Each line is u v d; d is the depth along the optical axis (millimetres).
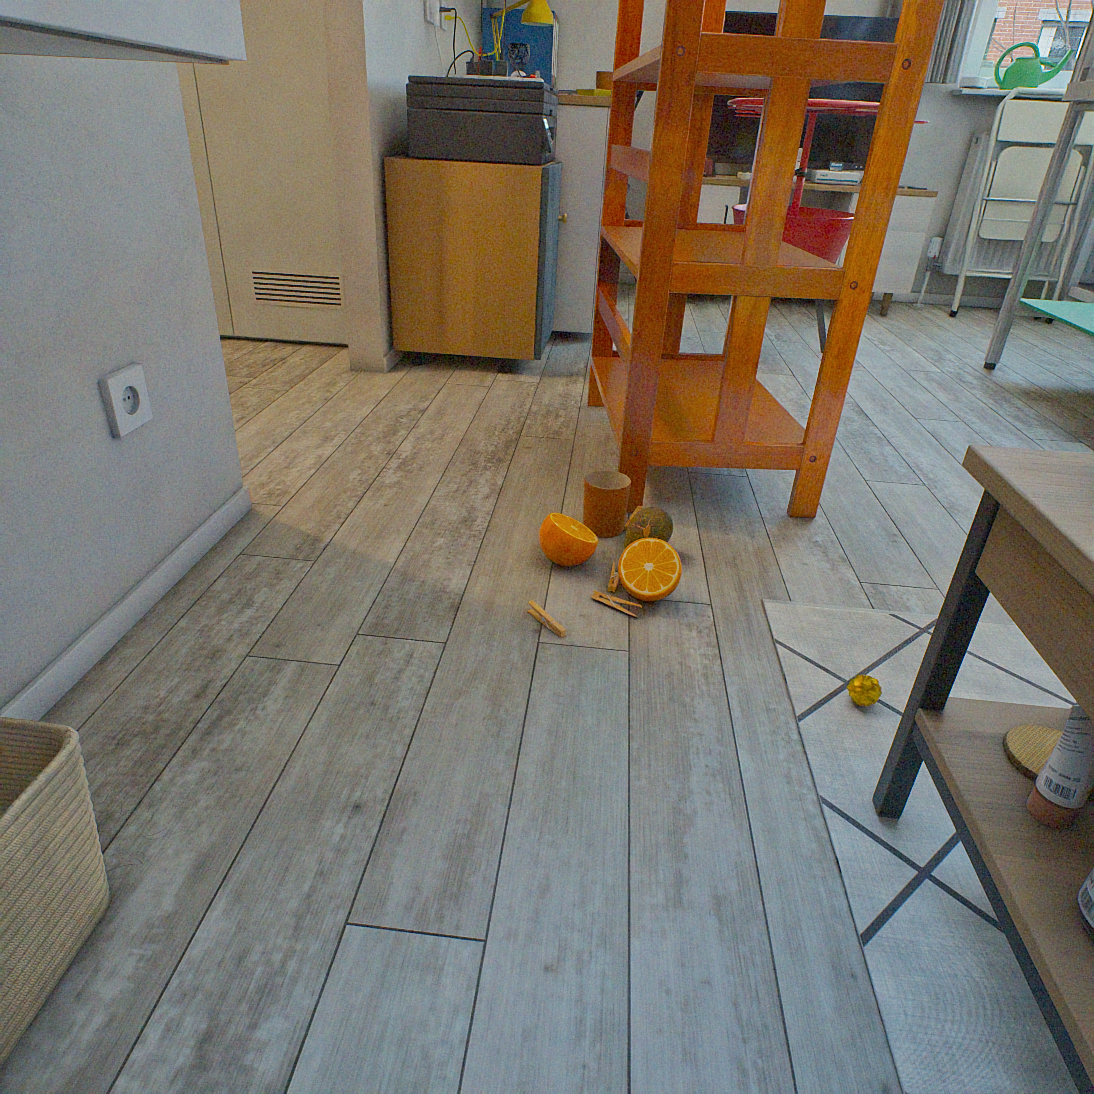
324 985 643
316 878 731
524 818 806
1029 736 708
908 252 3111
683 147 1159
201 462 1233
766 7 3104
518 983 651
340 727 913
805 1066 603
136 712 920
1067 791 604
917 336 2944
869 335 2921
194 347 1182
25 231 825
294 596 1157
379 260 2063
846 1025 633
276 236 2265
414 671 1013
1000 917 582
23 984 586
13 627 859
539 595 1191
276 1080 577
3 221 795
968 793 652
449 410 1936
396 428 1805
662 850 778
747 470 1679
